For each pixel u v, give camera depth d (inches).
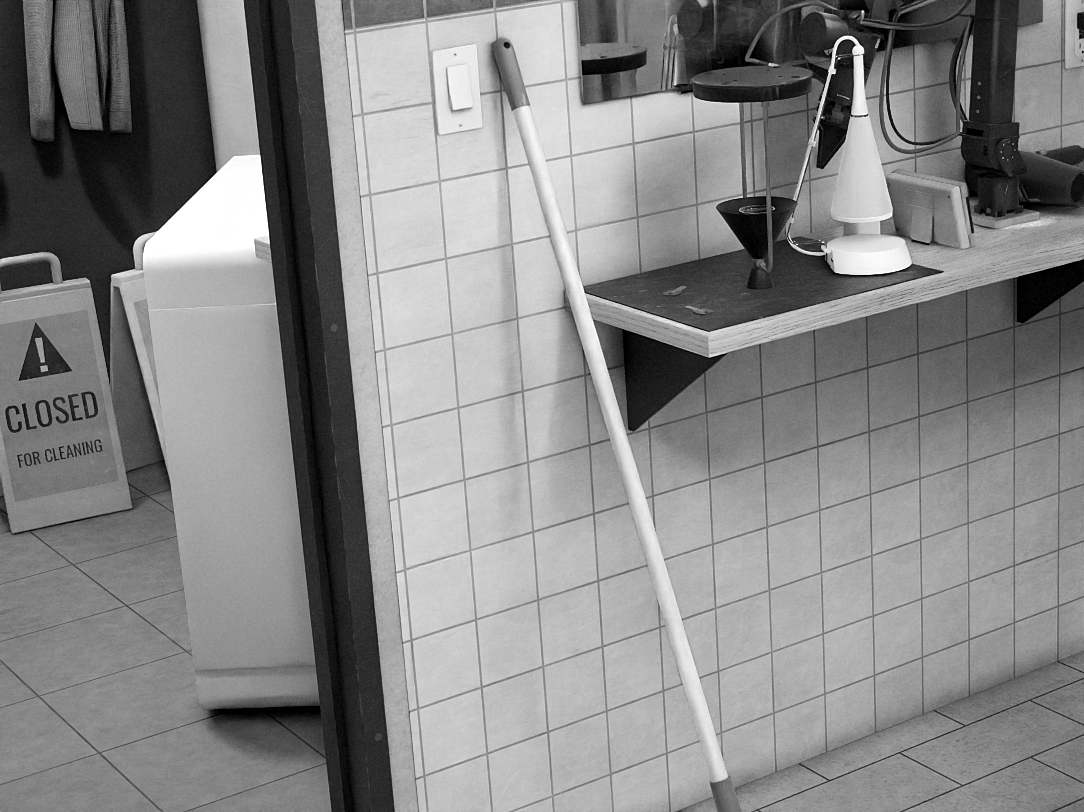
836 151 120.39
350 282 112.37
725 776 113.41
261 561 145.60
